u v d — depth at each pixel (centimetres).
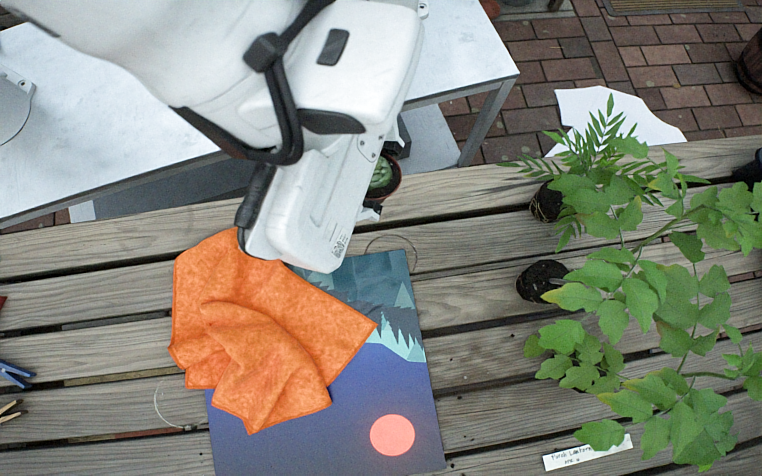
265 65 15.7
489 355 43.2
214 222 46.0
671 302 25.2
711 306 24.6
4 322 42.8
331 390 41.8
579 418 41.8
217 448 40.2
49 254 44.8
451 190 47.5
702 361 43.3
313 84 17.1
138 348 42.6
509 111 139.9
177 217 46.1
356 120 17.4
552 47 146.5
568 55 146.2
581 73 144.4
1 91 60.2
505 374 42.8
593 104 140.6
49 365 41.9
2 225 63.4
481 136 92.5
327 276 44.6
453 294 44.7
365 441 40.7
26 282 44.0
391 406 41.5
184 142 64.4
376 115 16.7
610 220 28.0
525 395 42.3
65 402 41.0
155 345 42.7
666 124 140.1
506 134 138.4
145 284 44.2
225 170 98.2
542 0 152.4
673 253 46.3
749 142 50.1
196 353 39.6
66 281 44.1
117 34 13.1
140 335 42.9
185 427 106.0
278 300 42.5
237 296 43.3
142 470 39.7
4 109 61.1
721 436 25.6
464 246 45.9
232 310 41.3
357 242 45.8
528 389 42.4
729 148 49.8
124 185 65.1
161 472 39.7
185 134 64.7
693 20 152.7
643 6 152.5
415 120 113.5
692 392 23.0
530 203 46.3
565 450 40.8
